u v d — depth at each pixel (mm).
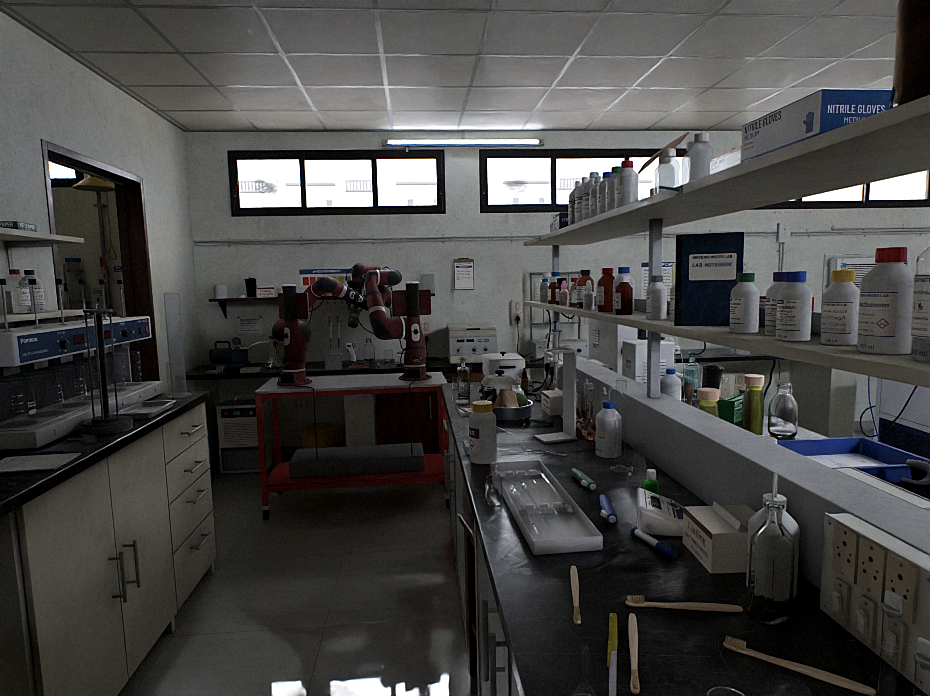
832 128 843
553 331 2432
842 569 872
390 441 4310
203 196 4474
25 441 1811
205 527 2719
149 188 3789
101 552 1829
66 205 4400
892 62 3286
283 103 3780
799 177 1049
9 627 1488
